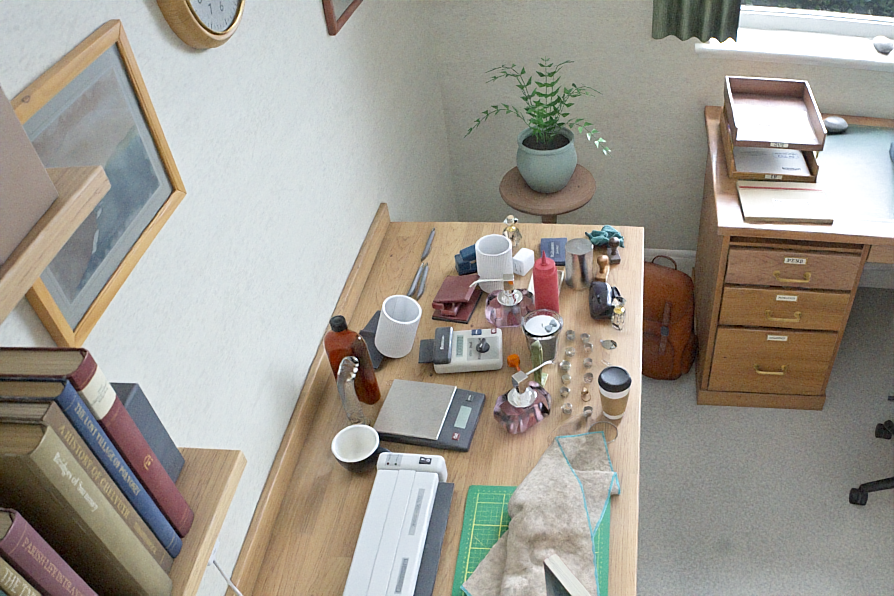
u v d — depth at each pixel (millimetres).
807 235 2047
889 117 2500
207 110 1100
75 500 572
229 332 1237
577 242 1785
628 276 1876
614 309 1721
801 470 2465
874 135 2397
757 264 2160
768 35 2412
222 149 1159
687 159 2686
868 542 2292
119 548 632
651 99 2515
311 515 1426
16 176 478
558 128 2317
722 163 2253
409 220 2272
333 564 1360
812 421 2597
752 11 2420
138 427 722
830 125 2374
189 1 956
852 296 2248
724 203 2114
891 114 2491
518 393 1518
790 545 2286
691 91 2484
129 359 963
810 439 2547
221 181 1167
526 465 1506
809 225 2056
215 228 1163
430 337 1735
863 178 2221
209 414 1186
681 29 2221
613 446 1538
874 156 2308
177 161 1035
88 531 597
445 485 1433
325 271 1645
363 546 1309
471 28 2345
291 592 1322
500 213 2902
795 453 2509
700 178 2743
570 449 1526
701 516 2351
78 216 533
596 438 1542
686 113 2548
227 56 1139
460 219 2930
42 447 530
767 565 2242
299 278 1509
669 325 2510
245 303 1287
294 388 1520
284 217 1416
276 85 1324
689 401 2649
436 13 2308
